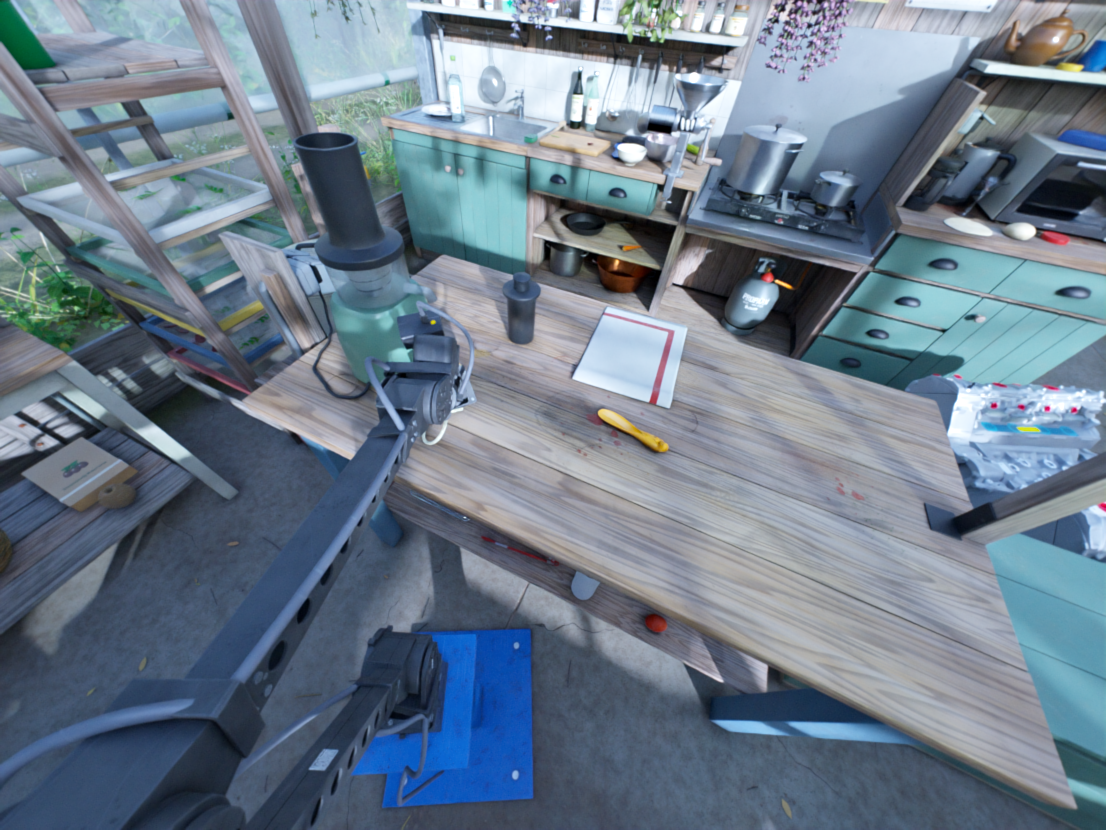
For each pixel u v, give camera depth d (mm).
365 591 1368
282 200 1310
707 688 1232
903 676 535
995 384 1481
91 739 168
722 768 1108
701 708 1197
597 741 1132
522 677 1214
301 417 780
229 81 1070
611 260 2665
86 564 1230
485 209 2383
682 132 1697
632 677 1240
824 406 878
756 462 764
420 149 2290
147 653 1219
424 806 1030
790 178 2087
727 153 2129
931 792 1100
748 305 2251
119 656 1210
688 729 1162
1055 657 847
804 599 596
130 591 1332
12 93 772
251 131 1158
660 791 1070
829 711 736
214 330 1261
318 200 579
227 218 1218
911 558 649
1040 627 886
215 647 210
